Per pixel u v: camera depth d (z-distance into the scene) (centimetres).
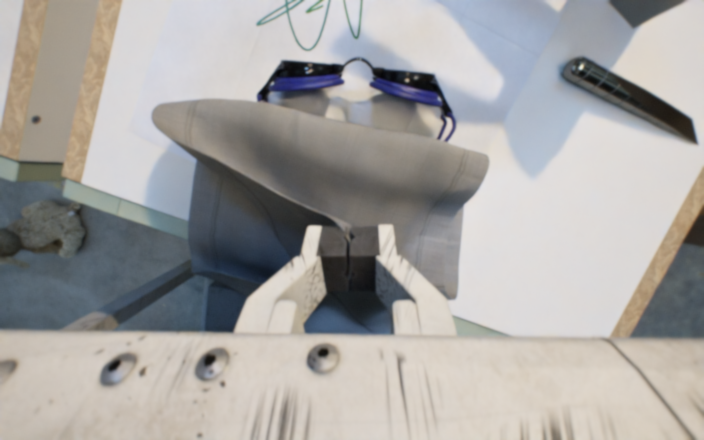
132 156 24.9
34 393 5.0
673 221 25.7
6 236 93.5
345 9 23.0
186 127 20.3
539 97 24.1
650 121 24.0
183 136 20.0
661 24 23.2
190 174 25.1
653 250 26.1
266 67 23.7
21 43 23.5
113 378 5.0
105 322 50.8
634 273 26.4
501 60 23.6
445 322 6.4
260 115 19.8
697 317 119.2
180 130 20.0
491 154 24.8
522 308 26.9
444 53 23.5
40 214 103.5
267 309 7.0
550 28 23.2
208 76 23.8
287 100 24.1
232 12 23.1
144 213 25.9
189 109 20.3
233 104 20.2
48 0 23.1
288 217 16.3
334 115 24.3
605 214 25.6
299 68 19.9
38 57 23.8
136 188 25.3
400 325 6.4
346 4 23.0
